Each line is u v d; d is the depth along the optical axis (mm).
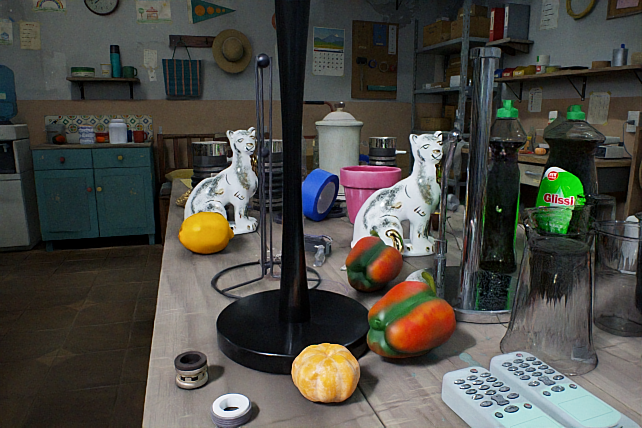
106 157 3341
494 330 532
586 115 2782
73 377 1751
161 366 451
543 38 3076
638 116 2404
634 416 371
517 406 350
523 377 387
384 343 435
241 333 474
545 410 356
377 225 810
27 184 3379
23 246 3358
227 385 419
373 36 4181
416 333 425
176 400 397
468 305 562
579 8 2767
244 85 3970
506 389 370
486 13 3446
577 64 2819
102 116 3683
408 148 4550
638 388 411
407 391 413
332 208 1174
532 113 3230
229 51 3720
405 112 4461
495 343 501
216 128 3977
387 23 4202
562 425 326
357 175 988
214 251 810
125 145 3359
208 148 1048
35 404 1574
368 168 1111
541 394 364
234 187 943
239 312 525
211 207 935
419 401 398
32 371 1782
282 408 386
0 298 2496
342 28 4112
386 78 4310
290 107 455
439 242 677
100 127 3696
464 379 388
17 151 3204
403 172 4505
